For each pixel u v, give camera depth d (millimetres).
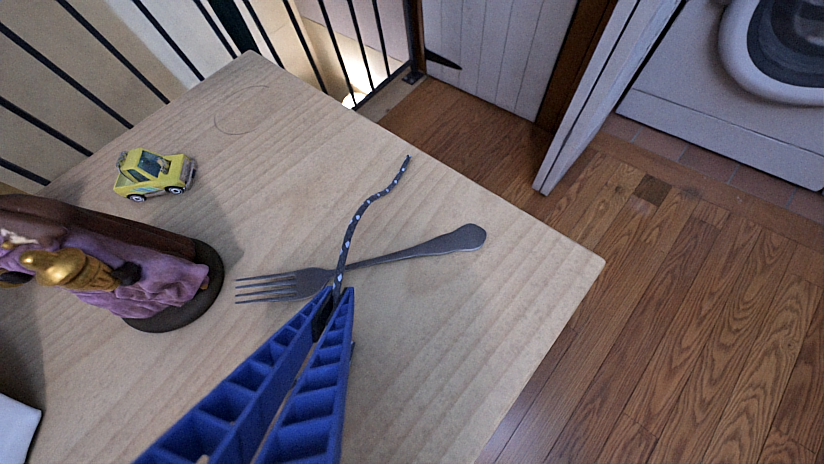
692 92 847
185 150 260
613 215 884
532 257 179
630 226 862
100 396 173
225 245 210
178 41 1308
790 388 653
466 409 148
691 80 829
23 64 1033
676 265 798
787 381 659
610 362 717
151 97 1348
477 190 205
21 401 177
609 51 526
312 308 127
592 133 864
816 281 741
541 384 713
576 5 723
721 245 807
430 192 209
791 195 847
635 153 970
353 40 1458
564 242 181
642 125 1019
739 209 846
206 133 266
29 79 1061
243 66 306
